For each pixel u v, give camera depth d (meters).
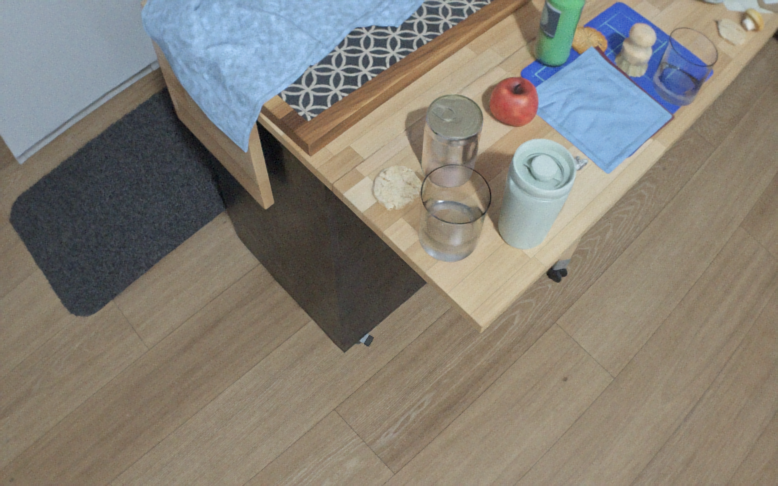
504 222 0.842
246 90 0.959
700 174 2.044
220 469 1.605
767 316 1.804
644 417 1.670
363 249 1.296
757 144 2.114
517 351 1.761
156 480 1.584
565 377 1.726
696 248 1.913
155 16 1.038
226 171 1.453
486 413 1.682
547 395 1.703
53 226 1.918
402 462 1.622
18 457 1.589
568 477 1.599
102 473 1.585
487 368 1.739
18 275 1.851
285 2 1.028
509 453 1.631
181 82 1.061
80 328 1.776
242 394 1.700
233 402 1.689
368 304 1.547
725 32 1.079
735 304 1.824
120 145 2.069
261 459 1.620
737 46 1.077
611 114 0.980
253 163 1.080
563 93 0.997
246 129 0.990
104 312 1.801
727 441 1.628
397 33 1.018
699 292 1.843
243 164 1.131
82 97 1.978
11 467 1.573
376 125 0.969
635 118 0.977
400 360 1.749
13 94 1.752
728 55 1.064
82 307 1.792
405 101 0.991
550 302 1.829
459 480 1.600
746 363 1.735
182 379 1.715
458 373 1.732
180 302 1.819
